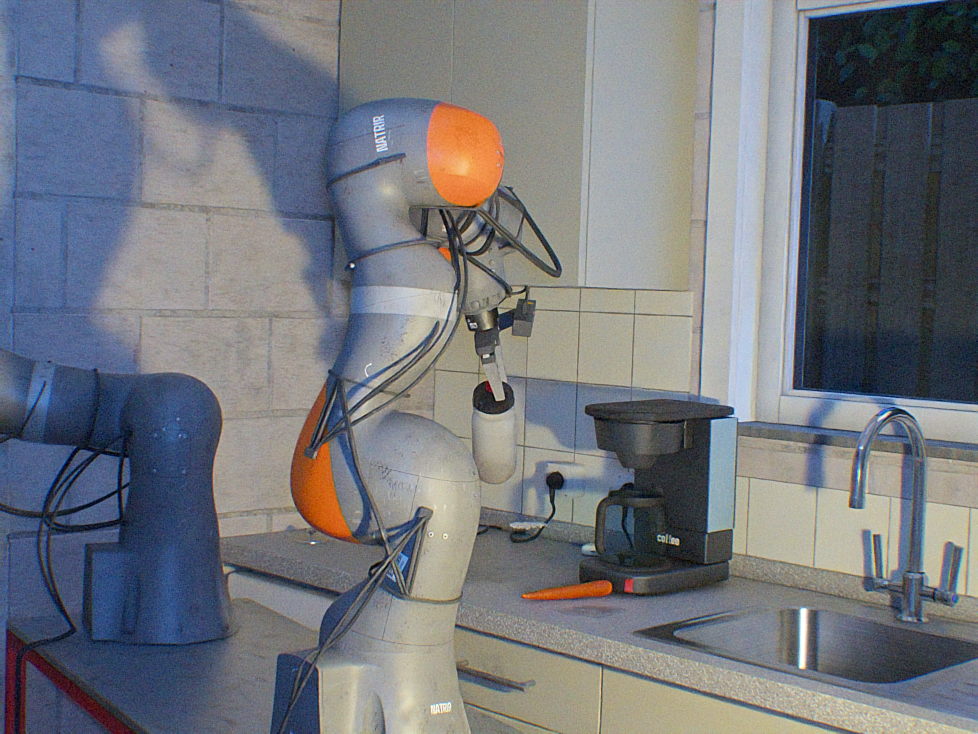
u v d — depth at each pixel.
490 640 2.492
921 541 2.426
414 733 1.785
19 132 2.684
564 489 3.065
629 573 2.578
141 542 2.457
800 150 2.803
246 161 3.032
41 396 2.412
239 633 2.531
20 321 2.707
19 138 2.684
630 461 2.610
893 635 2.412
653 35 2.780
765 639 2.477
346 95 3.151
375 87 3.081
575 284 2.681
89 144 2.782
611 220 2.728
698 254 2.882
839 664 2.481
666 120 2.822
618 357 3.024
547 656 2.397
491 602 2.488
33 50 2.693
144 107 2.865
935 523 2.517
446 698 1.826
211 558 2.503
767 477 2.771
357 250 1.838
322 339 3.197
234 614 2.554
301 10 3.106
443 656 1.830
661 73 2.803
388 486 1.776
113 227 2.828
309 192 3.148
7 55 2.658
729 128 2.802
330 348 3.213
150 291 2.893
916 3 2.627
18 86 2.679
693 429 2.667
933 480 2.526
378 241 1.825
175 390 2.449
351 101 3.139
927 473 2.534
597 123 2.685
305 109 3.129
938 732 1.854
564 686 2.370
